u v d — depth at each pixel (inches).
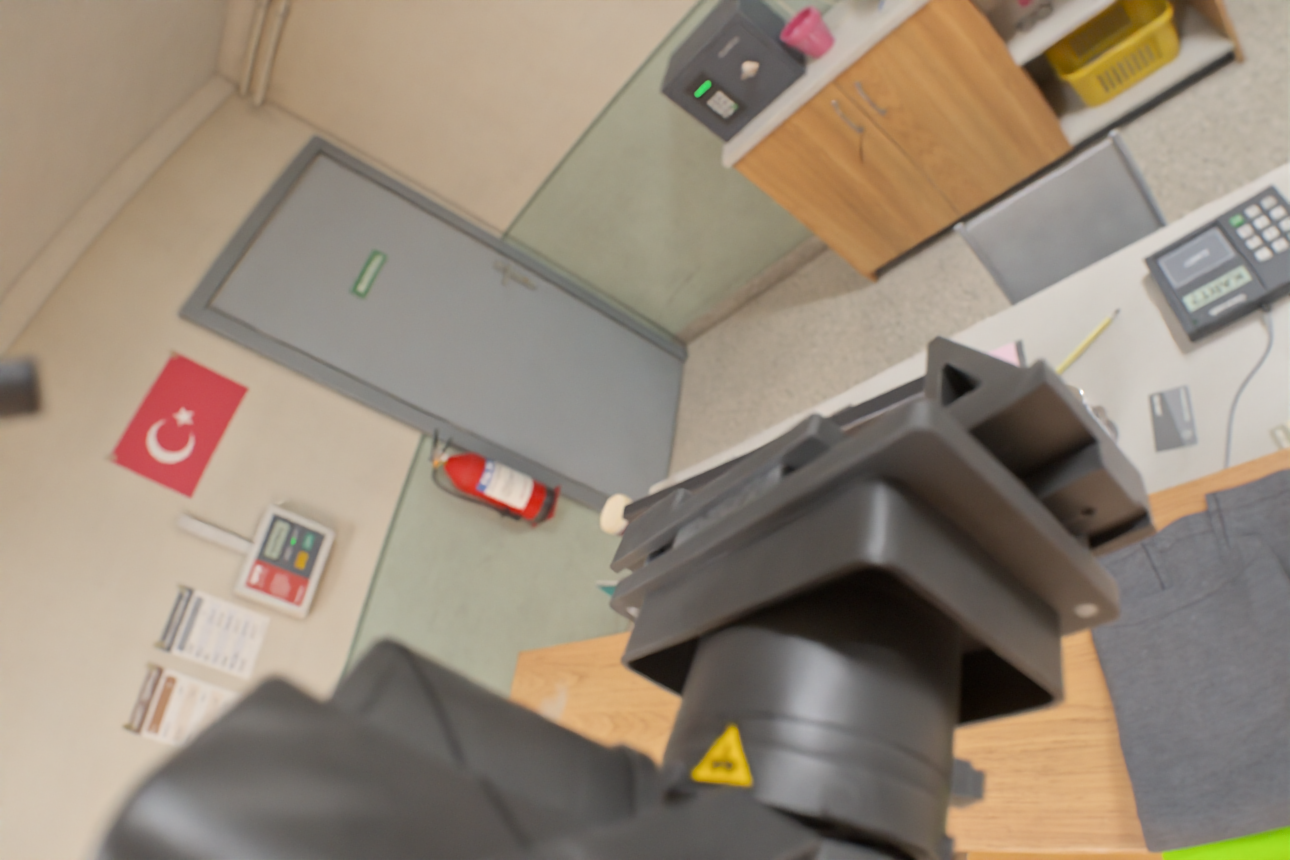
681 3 75.69
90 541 60.28
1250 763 11.35
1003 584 4.16
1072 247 36.84
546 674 44.95
